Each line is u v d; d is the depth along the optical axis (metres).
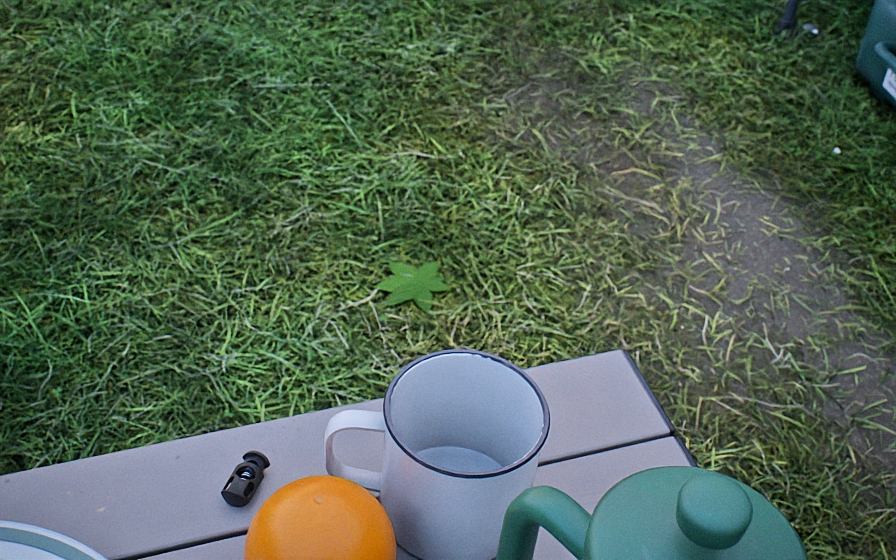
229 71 2.317
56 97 2.197
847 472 1.756
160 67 2.283
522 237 2.051
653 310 1.960
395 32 2.416
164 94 2.230
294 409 1.739
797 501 1.699
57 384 1.734
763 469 1.747
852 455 1.767
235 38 2.374
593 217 2.112
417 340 1.863
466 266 1.986
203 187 2.054
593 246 2.058
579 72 2.429
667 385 1.844
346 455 0.812
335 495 0.700
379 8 2.518
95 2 2.435
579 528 0.627
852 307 1.996
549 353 1.870
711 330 1.939
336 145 2.187
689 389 1.843
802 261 2.080
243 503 0.771
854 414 1.835
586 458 0.830
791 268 2.064
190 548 0.750
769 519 0.592
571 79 2.404
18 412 1.671
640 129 2.309
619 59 2.477
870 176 2.230
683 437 1.775
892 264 2.099
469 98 2.330
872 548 1.666
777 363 1.900
